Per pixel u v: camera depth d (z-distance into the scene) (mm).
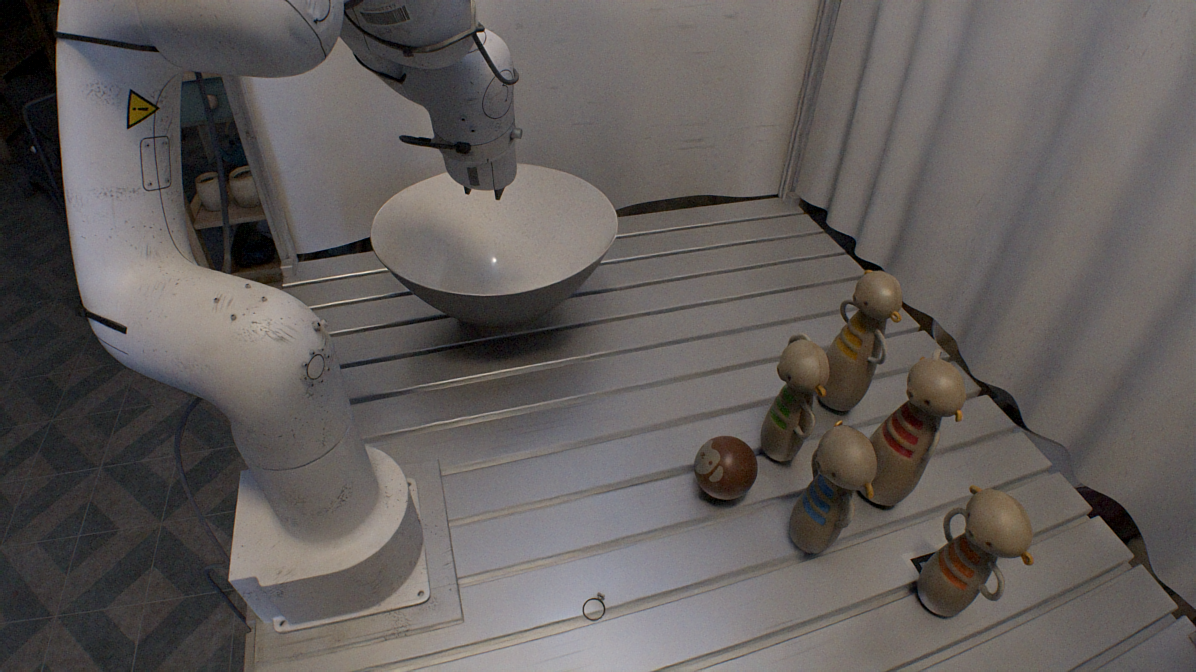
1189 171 462
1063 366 616
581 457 631
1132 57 485
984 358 714
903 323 808
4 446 1557
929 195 759
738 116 955
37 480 1484
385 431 647
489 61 459
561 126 875
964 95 676
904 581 533
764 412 684
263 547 450
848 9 852
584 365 731
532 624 499
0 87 2965
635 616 507
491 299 626
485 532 563
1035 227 621
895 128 802
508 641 499
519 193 839
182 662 1179
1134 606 506
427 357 733
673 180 1014
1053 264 614
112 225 346
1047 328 648
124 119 333
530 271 836
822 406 692
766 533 570
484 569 535
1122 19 485
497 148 563
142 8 278
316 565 442
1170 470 535
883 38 795
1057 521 578
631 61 853
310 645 467
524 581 528
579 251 792
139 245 361
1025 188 644
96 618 1228
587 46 809
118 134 333
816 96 926
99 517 1419
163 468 1545
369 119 812
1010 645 485
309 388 362
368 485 458
